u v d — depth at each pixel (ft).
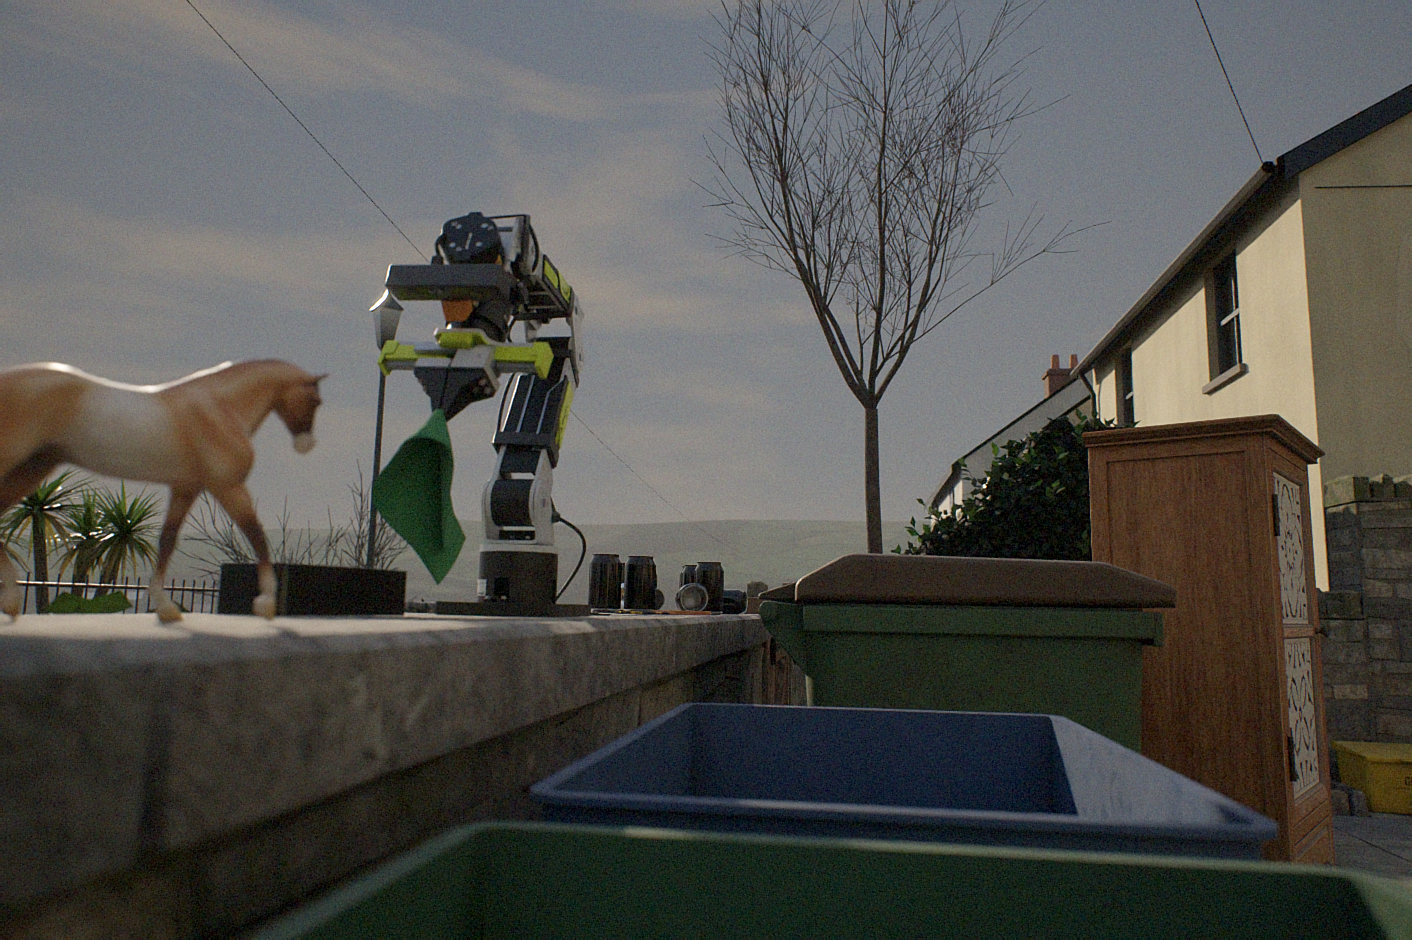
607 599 6.456
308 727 1.363
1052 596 4.330
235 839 1.312
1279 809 5.460
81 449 1.594
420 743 1.718
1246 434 5.795
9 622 1.546
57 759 0.934
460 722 1.895
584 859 1.491
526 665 2.283
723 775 3.487
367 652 1.527
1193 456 5.989
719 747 3.505
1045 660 4.335
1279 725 5.508
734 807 1.730
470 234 3.333
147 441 1.639
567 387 4.214
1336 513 19.245
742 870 1.454
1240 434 5.787
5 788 0.877
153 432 1.648
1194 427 5.906
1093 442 6.317
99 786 0.986
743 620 6.906
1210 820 1.855
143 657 1.128
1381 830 15.016
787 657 12.117
